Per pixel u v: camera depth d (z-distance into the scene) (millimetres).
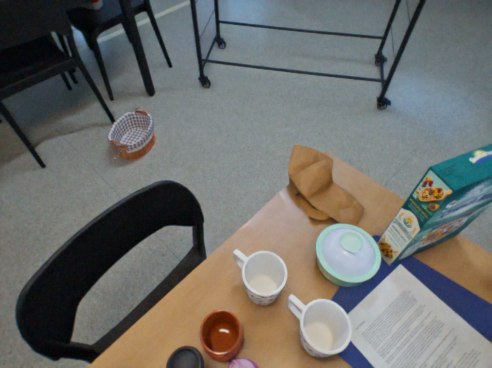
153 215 910
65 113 2172
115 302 1458
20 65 1712
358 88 2341
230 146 2012
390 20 2231
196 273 774
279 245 817
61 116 2155
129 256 1584
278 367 662
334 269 721
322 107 2224
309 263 790
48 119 2137
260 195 1795
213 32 2768
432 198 596
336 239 731
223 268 781
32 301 716
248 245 817
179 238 1640
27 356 1346
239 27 2816
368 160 1947
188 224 1011
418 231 655
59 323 794
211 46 2405
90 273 838
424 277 771
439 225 685
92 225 786
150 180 1854
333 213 854
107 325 1403
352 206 869
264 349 681
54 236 1647
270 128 2106
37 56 1762
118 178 1861
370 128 2105
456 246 820
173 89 2330
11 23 1436
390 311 724
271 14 2943
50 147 1996
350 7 3011
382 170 1903
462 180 561
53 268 741
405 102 2251
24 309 703
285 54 2588
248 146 2012
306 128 2106
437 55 2567
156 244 1621
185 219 990
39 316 739
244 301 737
